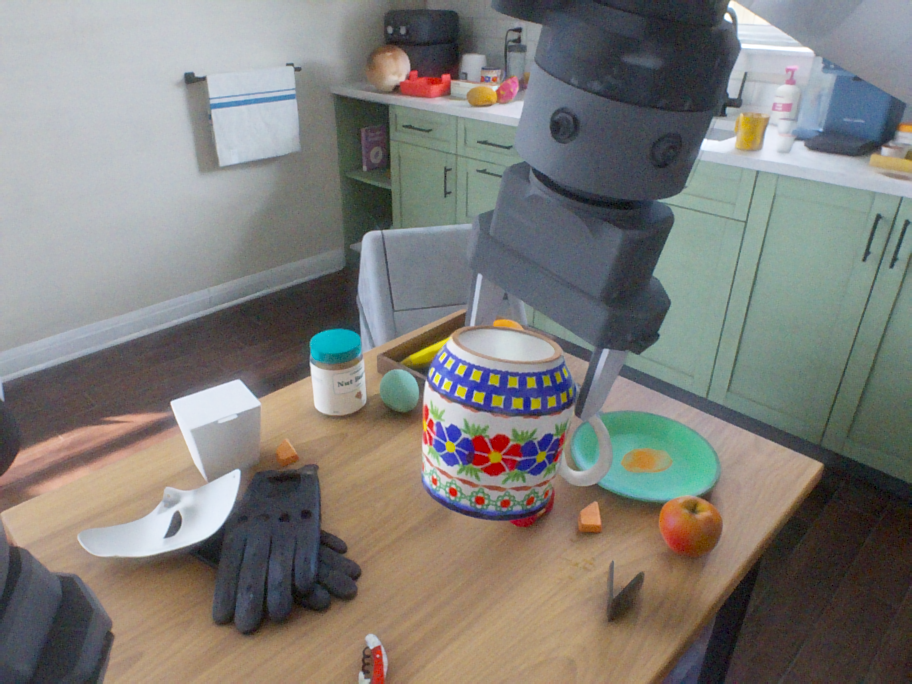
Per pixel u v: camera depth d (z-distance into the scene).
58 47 2.333
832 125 2.010
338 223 3.458
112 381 2.558
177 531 0.796
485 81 2.945
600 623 0.698
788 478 0.901
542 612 0.710
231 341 2.840
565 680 0.641
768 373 2.088
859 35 0.264
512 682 0.639
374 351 1.206
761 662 1.509
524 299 0.368
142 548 0.776
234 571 0.725
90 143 2.508
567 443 0.968
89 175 2.543
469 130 2.643
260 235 3.156
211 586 0.740
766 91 2.377
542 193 0.331
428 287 1.490
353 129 3.299
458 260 1.518
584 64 0.279
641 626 0.695
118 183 2.626
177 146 2.740
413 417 1.025
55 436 2.250
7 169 2.349
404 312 1.467
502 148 2.498
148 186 2.712
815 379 1.989
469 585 0.741
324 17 3.009
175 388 2.514
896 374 1.826
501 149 2.559
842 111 1.979
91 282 2.681
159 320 2.927
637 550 0.787
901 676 1.479
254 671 0.649
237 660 0.660
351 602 0.721
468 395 0.368
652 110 0.280
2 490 2.013
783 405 2.087
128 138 2.596
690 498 0.771
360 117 3.304
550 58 0.293
